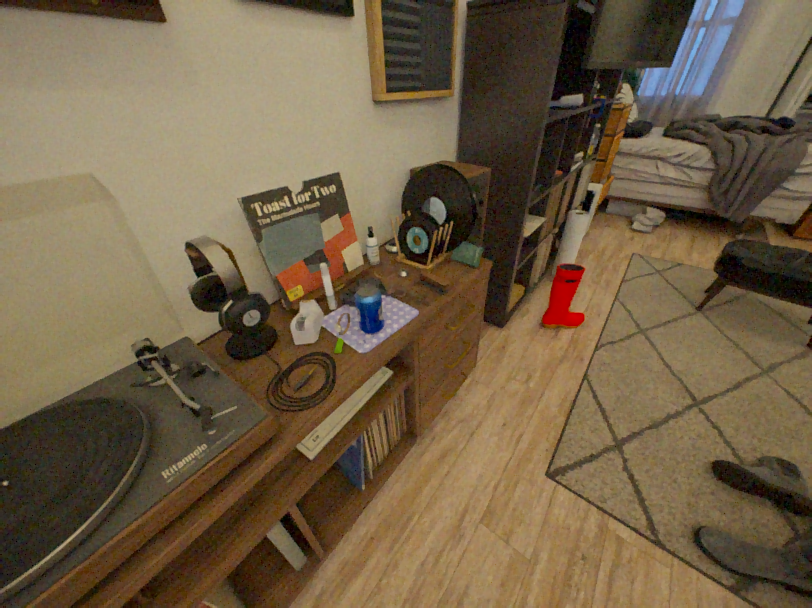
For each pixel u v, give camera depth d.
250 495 0.652
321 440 0.740
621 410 1.398
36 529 0.380
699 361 1.625
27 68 0.488
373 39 0.918
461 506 1.103
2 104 0.481
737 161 2.508
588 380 1.539
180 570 0.556
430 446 1.285
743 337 1.765
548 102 1.197
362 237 1.206
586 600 0.901
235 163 0.762
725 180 2.574
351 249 1.009
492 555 0.989
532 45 1.130
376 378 0.891
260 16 0.702
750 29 3.185
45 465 0.444
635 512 1.072
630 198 3.133
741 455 1.225
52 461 0.449
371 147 1.088
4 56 0.469
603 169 2.722
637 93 3.975
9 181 0.510
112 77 0.558
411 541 1.023
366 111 1.019
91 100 0.548
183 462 0.465
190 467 0.459
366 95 0.998
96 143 0.570
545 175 1.669
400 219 1.359
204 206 0.740
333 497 0.967
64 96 0.524
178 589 0.535
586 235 2.961
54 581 0.359
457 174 1.002
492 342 1.785
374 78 0.977
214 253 0.587
